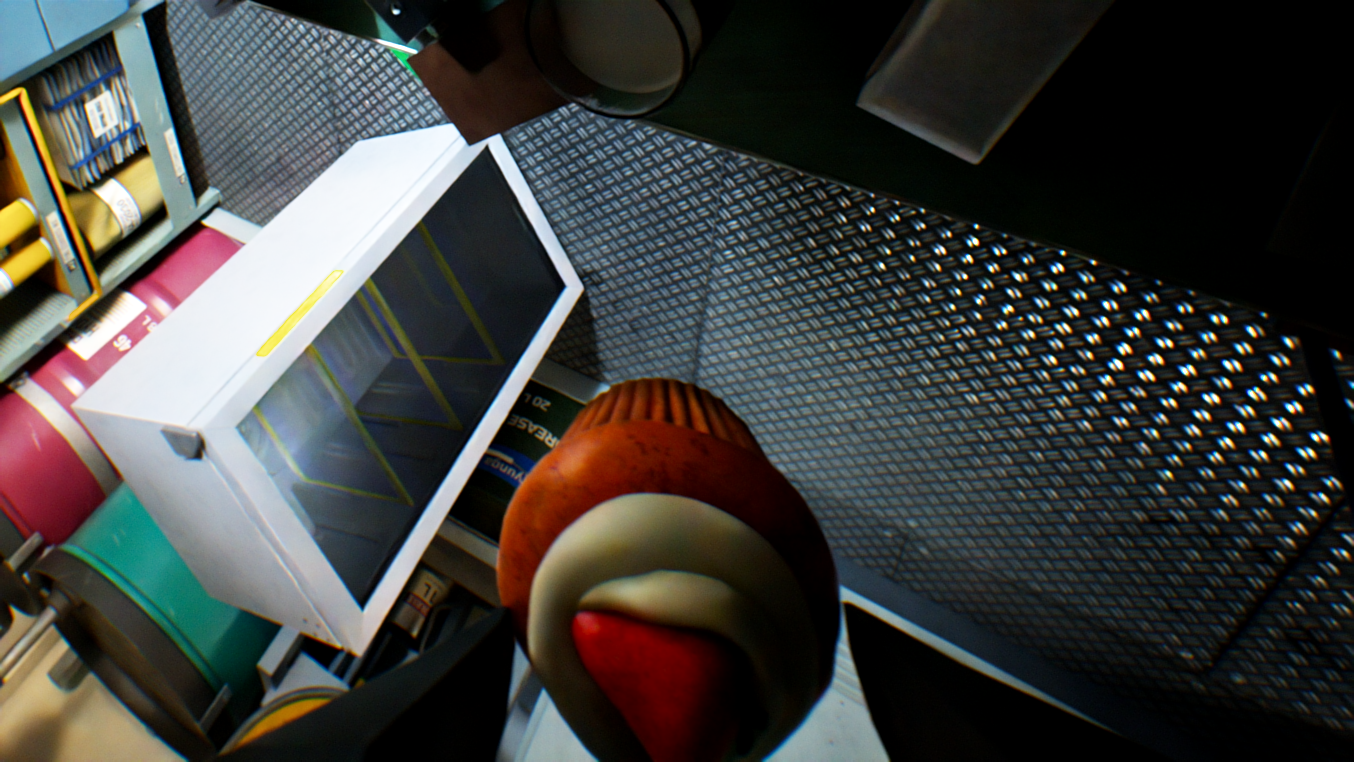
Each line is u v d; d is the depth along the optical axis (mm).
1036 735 122
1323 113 305
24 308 2314
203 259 2607
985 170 386
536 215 1909
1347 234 312
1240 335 1287
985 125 319
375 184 1821
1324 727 1531
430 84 540
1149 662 1661
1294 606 1451
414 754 141
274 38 2159
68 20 2048
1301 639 1474
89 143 2290
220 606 1830
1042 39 295
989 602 1802
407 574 1447
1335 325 343
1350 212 309
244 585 1492
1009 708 131
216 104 2442
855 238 1553
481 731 167
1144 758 115
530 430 2076
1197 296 1291
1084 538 1603
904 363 1627
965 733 128
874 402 1709
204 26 2292
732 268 1737
